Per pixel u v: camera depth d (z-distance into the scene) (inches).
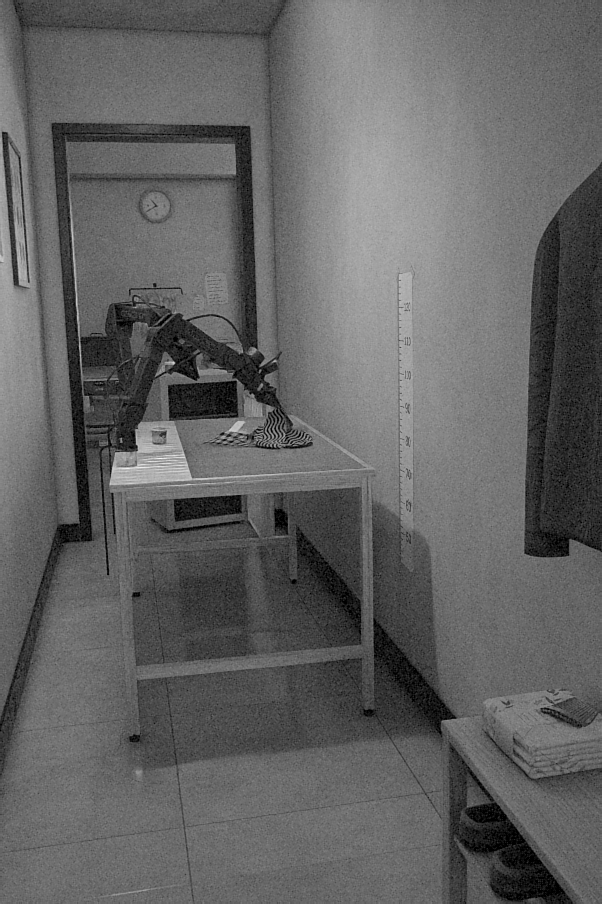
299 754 93.78
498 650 80.86
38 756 94.80
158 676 96.67
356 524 129.59
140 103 173.49
